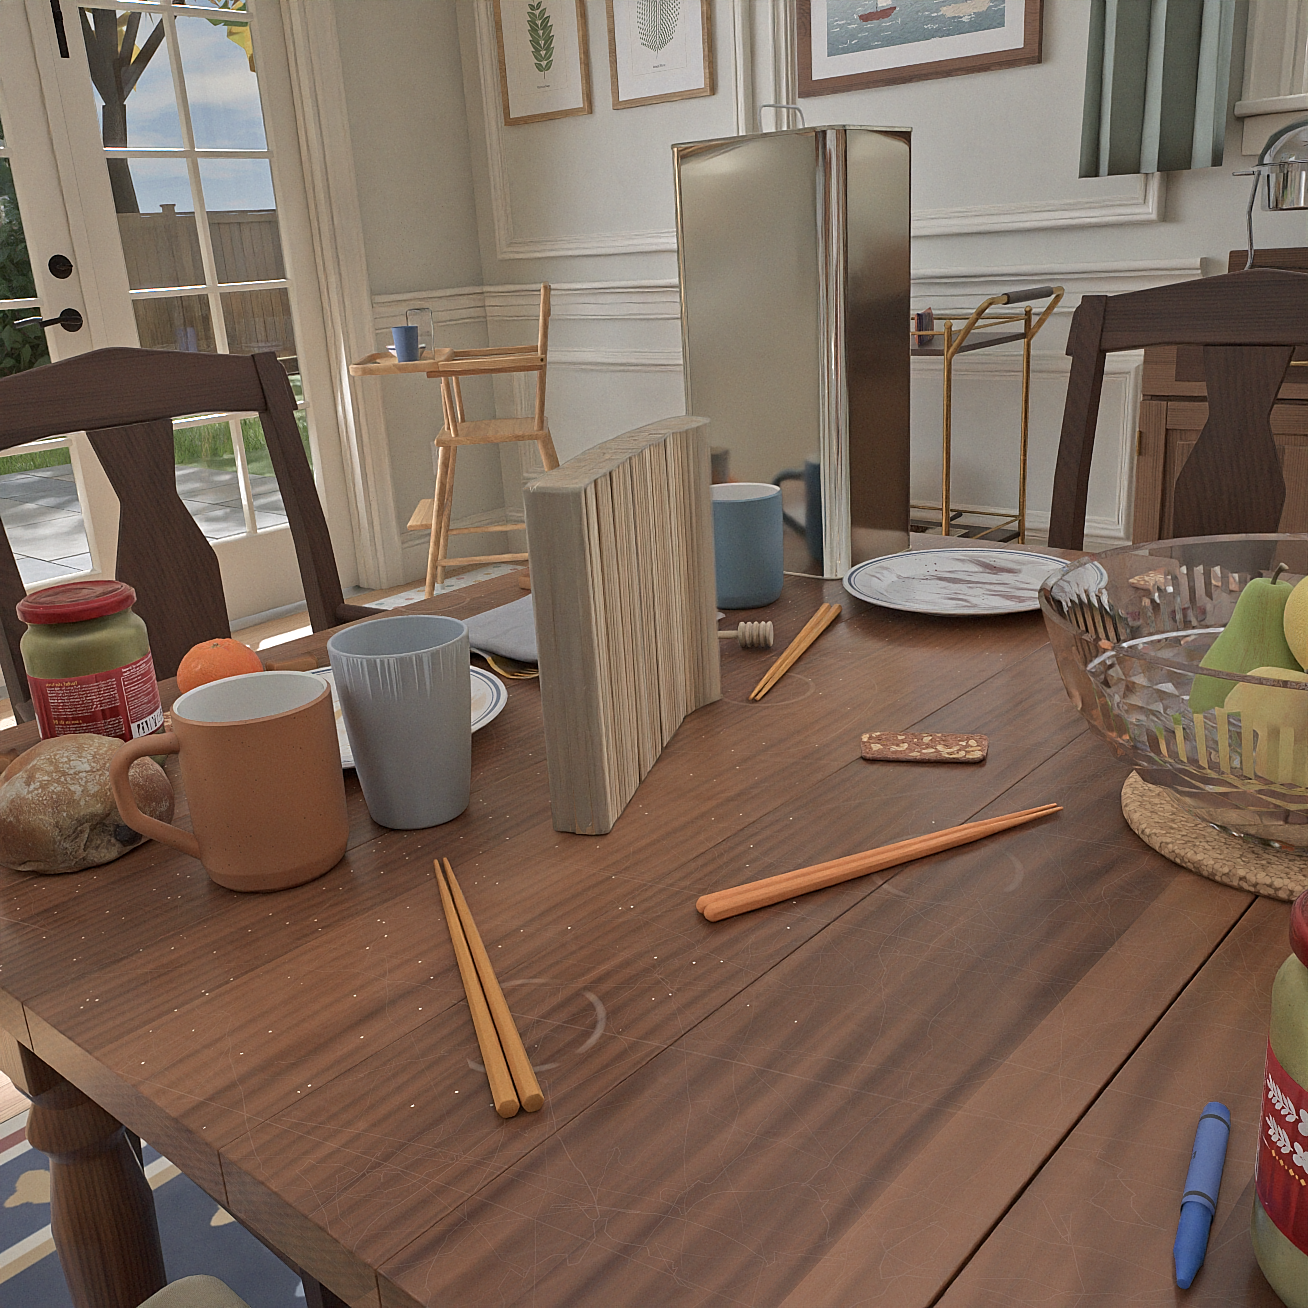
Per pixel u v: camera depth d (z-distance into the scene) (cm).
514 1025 53.8
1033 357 322.6
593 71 392.0
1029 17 301.4
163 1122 51.3
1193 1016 52.5
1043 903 61.7
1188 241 293.4
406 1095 50.7
